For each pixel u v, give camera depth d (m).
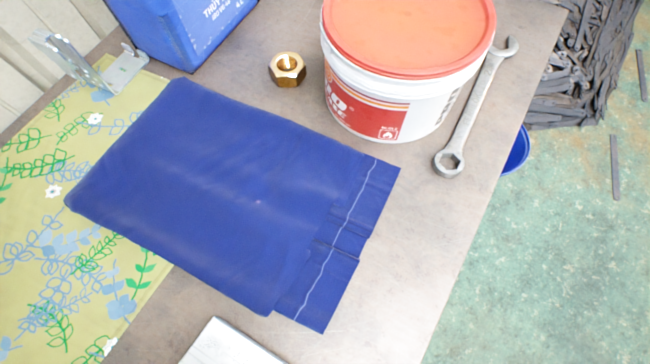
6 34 0.464
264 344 0.383
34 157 0.474
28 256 0.421
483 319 1.185
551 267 1.251
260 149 0.466
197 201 0.431
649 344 1.153
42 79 0.543
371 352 0.379
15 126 0.494
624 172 1.394
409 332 0.387
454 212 0.441
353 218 0.431
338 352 0.380
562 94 1.379
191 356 0.363
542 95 1.402
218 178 0.448
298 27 0.564
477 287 1.225
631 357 1.138
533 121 1.428
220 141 0.472
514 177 1.388
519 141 1.198
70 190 0.430
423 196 0.449
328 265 0.412
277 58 0.505
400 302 0.399
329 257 0.414
